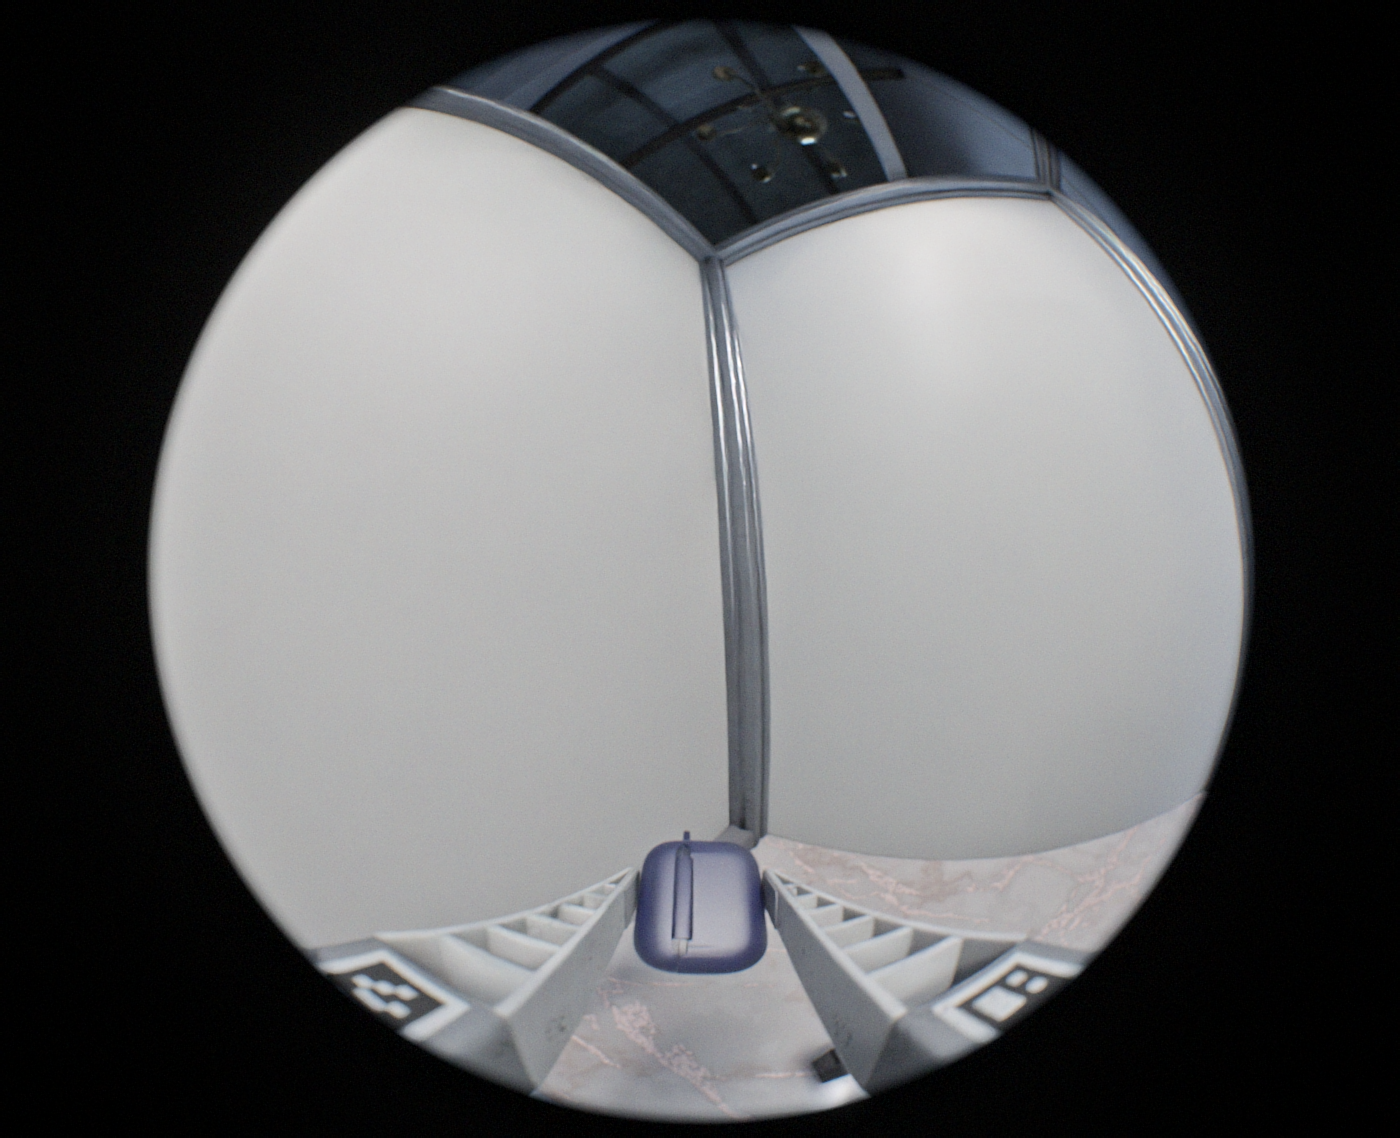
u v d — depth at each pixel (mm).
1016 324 164
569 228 195
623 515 256
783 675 351
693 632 316
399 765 95
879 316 279
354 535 95
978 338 203
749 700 332
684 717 291
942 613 250
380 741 91
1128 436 88
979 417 220
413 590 124
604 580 235
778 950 136
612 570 242
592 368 235
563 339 208
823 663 323
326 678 73
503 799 140
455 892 85
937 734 236
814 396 341
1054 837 100
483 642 155
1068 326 110
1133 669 88
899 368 272
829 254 310
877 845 246
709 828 299
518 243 152
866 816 264
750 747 326
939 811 213
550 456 203
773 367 376
